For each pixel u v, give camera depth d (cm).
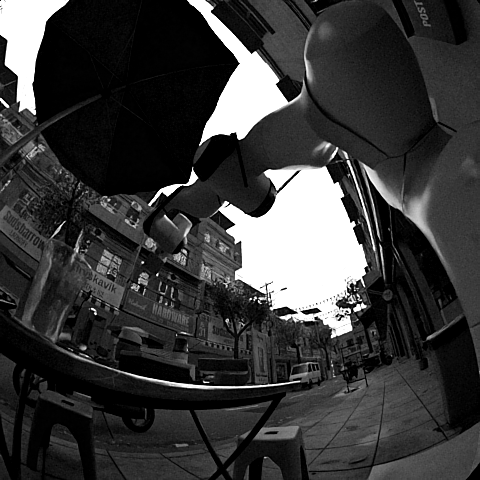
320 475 40.8
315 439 93.5
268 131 27.0
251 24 293.6
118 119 136.2
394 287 449.5
